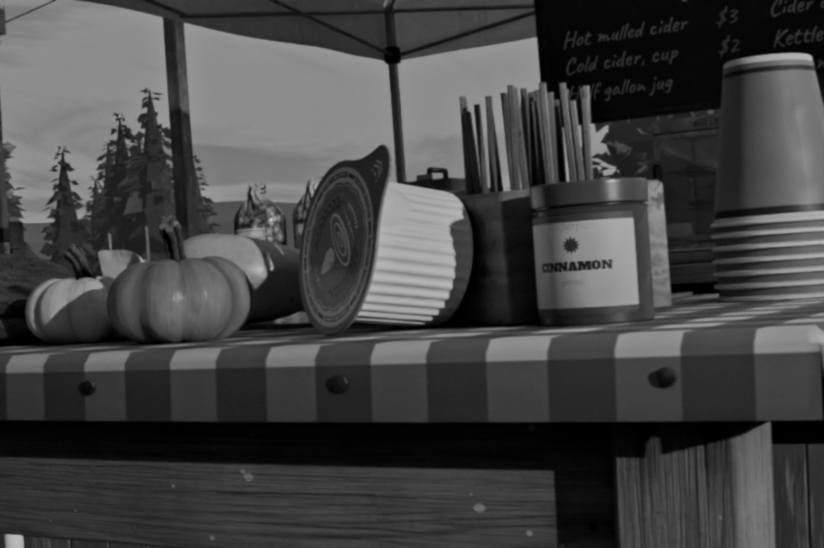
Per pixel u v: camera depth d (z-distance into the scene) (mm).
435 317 799
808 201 861
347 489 729
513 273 765
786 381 544
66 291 938
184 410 730
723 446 594
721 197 900
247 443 767
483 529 682
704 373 565
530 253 768
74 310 929
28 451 868
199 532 790
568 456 654
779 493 2400
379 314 787
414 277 774
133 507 819
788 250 862
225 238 1019
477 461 683
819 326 559
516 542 672
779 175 866
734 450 591
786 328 550
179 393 732
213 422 780
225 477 777
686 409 569
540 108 806
